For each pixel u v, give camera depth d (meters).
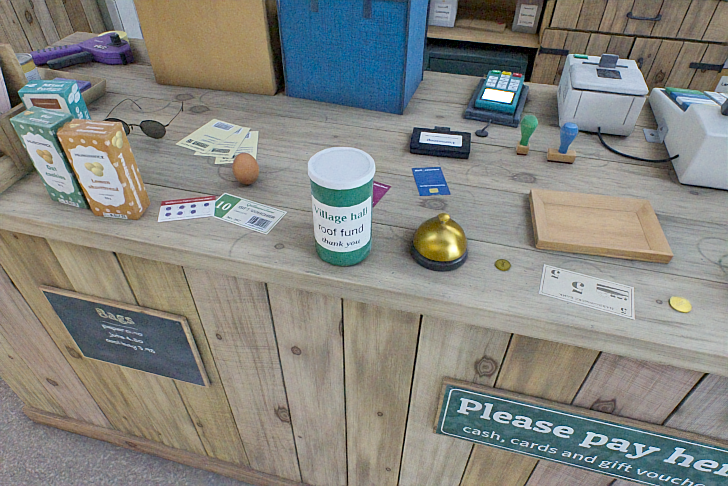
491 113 1.016
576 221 0.780
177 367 1.019
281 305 0.805
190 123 1.016
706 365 0.618
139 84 1.151
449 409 0.859
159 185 0.854
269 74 1.077
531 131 0.895
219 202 0.817
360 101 1.058
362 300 0.705
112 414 1.327
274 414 1.072
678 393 0.701
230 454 1.299
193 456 1.351
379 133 0.992
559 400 0.783
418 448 1.006
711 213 0.807
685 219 0.795
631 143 0.970
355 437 1.048
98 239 0.772
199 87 1.135
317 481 1.268
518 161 0.919
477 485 1.052
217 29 1.031
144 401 1.207
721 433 0.732
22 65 1.038
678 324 0.635
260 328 0.863
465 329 0.725
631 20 2.002
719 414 0.705
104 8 3.118
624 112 0.948
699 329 0.629
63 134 0.687
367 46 0.973
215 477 1.383
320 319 0.803
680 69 2.074
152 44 1.086
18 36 2.659
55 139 0.713
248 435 1.183
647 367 0.682
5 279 0.983
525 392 0.792
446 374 0.812
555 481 0.955
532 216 0.787
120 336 0.993
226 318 0.869
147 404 1.215
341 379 0.909
